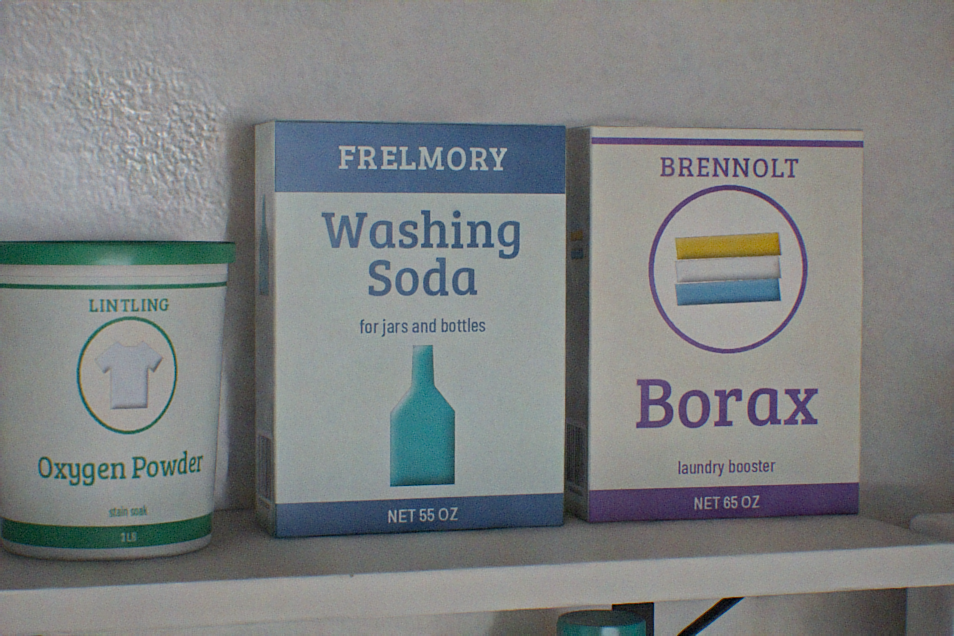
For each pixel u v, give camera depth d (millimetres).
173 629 1026
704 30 1095
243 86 1023
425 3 1049
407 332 948
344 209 936
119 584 818
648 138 982
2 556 883
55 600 809
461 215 953
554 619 1085
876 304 1133
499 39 1061
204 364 889
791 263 1001
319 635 1048
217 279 894
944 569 926
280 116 1029
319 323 935
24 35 990
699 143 987
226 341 1027
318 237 933
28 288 861
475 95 1059
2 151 990
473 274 956
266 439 949
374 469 946
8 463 881
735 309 996
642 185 982
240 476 1032
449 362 954
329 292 936
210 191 1021
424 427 952
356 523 945
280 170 927
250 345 1030
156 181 1012
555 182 966
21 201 994
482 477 962
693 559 890
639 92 1085
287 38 1028
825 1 1115
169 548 882
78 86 999
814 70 1115
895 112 1131
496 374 961
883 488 1139
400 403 948
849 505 1014
